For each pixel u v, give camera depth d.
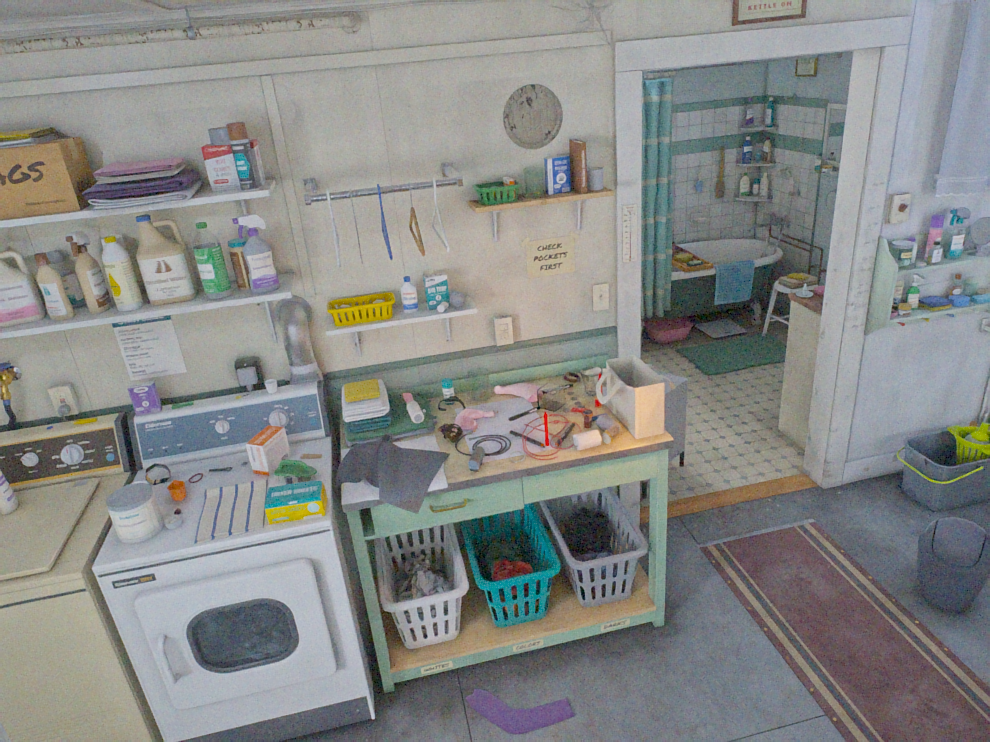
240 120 2.294
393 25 2.284
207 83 2.231
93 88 2.157
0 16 1.927
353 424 2.525
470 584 2.937
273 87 2.274
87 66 2.142
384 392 2.615
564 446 2.409
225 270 2.291
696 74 5.282
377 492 2.241
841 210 3.054
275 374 2.665
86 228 2.320
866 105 2.808
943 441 3.457
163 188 2.092
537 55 2.420
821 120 4.864
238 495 2.257
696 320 5.729
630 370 2.609
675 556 3.159
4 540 2.109
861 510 3.349
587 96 2.513
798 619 2.762
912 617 2.726
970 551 2.595
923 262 2.999
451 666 2.624
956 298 3.135
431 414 2.642
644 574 2.908
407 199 2.516
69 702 2.141
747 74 5.370
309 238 2.493
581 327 2.878
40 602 1.985
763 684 2.507
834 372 3.284
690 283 5.181
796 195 5.276
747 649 2.654
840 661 2.566
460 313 2.564
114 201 2.053
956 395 3.500
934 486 3.246
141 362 2.532
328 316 2.621
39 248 2.312
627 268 2.796
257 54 2.231
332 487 2.322
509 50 2.381
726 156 5.587
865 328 3.185
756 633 2.721
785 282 5.013
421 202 2.531
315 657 2.259
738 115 5.474
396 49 2.303
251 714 2.338
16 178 2.023
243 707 2.318
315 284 2.563
